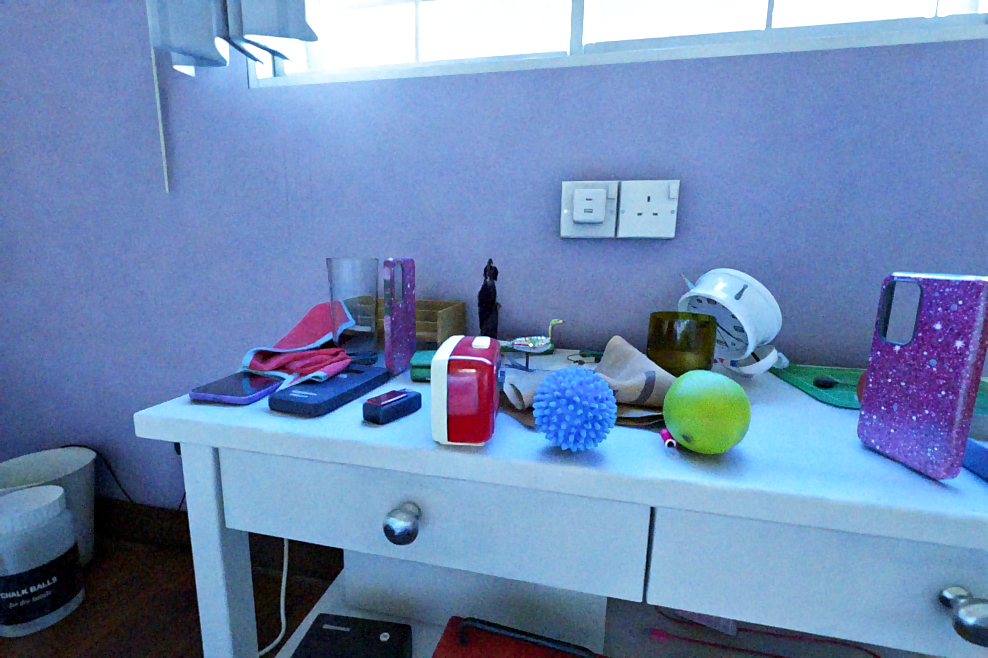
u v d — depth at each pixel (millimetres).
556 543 392
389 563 670
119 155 899
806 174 644
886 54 600
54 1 872
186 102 845
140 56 850
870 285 650
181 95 845
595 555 386
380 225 801
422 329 690
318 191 816
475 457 362
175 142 865
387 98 759
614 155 696
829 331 671
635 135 685
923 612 335
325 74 778
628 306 730
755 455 369
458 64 726
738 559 359
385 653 560
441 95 739
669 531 368
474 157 744
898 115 609
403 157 771
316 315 661
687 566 369
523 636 487
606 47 697
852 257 649
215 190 863
